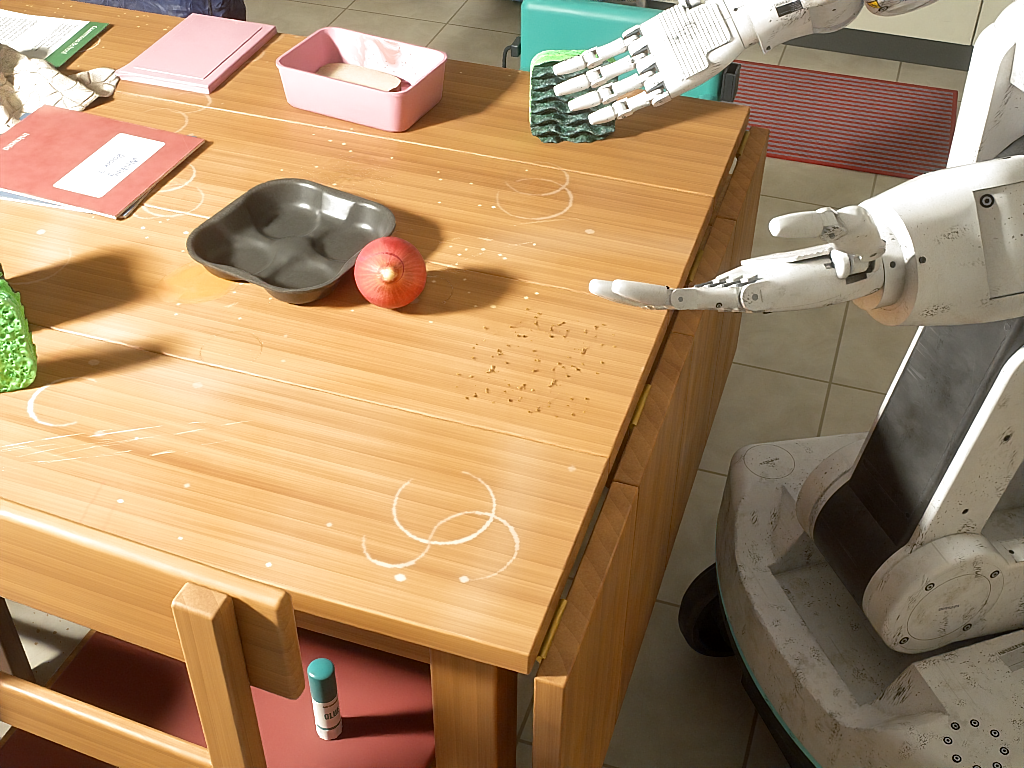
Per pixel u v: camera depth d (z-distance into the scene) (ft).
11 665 5.743
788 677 4.797
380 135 5.011
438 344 3.994
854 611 5.064
